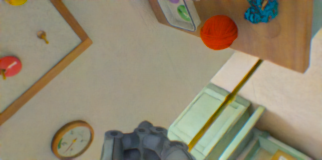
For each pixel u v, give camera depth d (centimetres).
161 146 23.9
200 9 64.4
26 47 61.6
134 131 25.3
